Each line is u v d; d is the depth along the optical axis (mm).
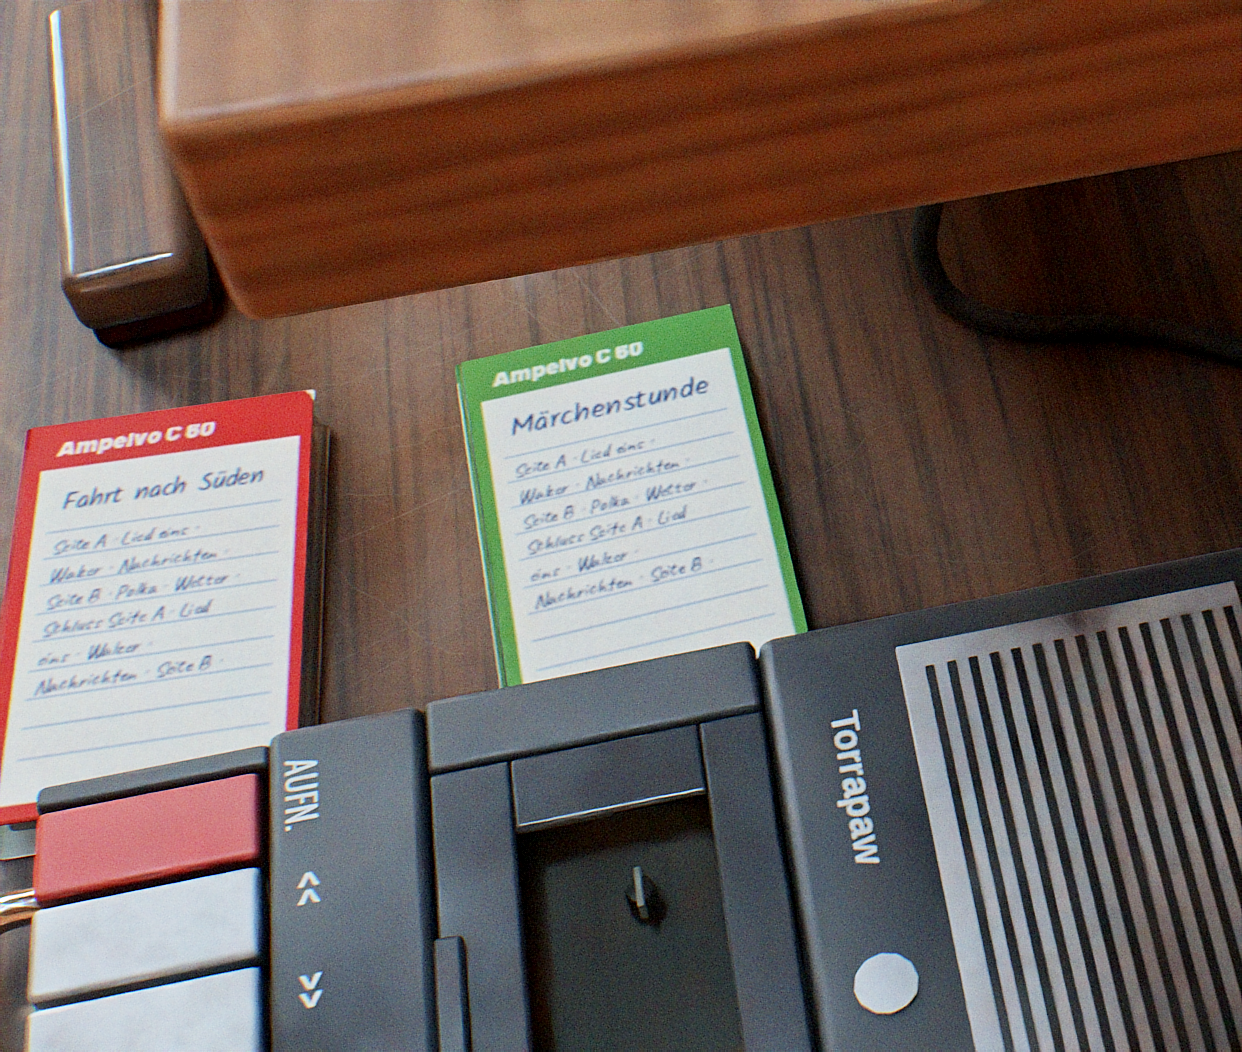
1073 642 505
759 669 507
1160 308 639
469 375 608
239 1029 459
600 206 177
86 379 631
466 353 634
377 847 479
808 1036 453
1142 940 462
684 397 602
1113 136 183
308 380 630
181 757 541
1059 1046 449
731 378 606
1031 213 661
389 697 569
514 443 594
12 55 708
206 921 473
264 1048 459
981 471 607
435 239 176
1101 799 481
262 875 481
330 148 167
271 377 630
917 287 645
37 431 600
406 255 176
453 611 584
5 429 621
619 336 615
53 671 556
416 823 482
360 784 488
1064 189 667
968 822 479
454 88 166
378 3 169
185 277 623
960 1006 456
